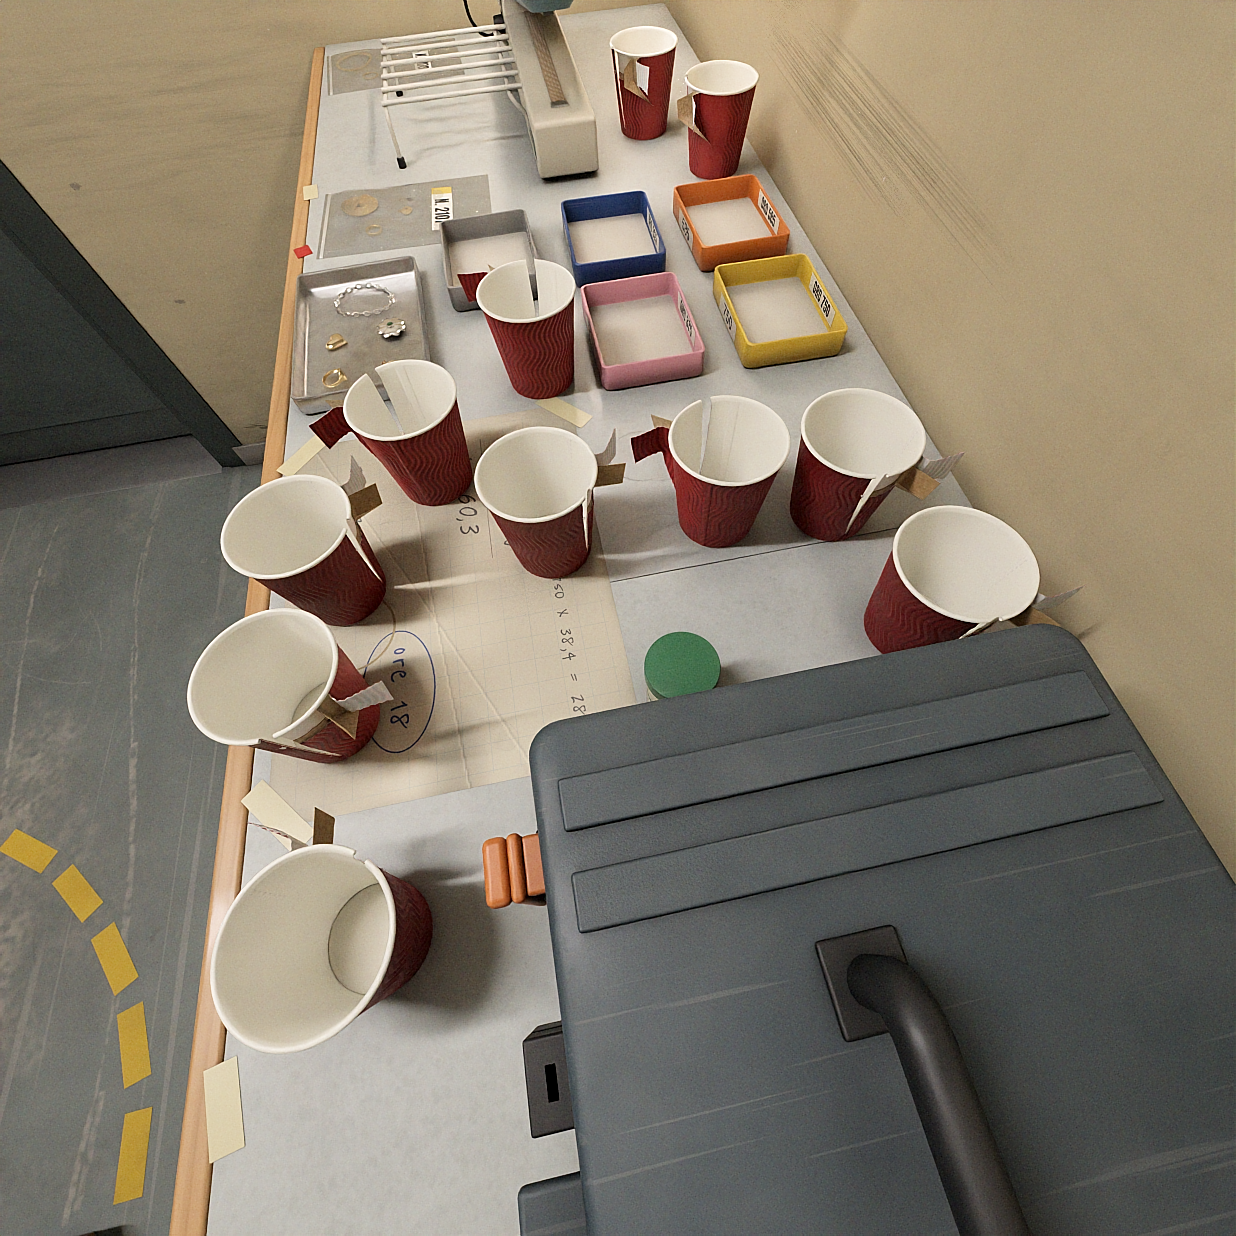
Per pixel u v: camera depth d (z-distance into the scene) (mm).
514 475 459
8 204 1120
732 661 445
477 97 899
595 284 622
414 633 465
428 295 671
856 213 617
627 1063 205
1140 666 394
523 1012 345
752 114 816
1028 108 398
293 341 605
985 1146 159
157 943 1171
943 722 255
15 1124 1043
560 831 243
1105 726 255
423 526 515
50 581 1593
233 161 1136
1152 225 335
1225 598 334
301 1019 295
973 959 217
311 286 673
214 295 1341
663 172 778
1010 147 417
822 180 670
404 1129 321
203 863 1239
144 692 1429
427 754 419
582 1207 204
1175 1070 199
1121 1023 206
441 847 389
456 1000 349
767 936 222
